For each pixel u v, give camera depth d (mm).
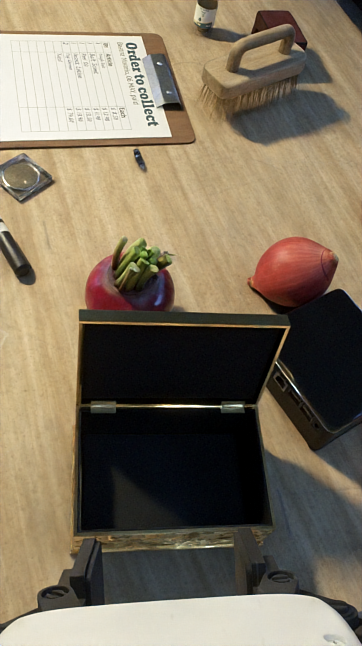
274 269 584
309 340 549
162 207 680
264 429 551
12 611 439
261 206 706
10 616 437
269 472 529
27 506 481
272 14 841
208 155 740
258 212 700
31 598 446
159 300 537
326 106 832
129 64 806
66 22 842
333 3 988
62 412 529
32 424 518
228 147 754
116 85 778
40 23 831
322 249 583
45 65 777
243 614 161
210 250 657
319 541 503
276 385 552
